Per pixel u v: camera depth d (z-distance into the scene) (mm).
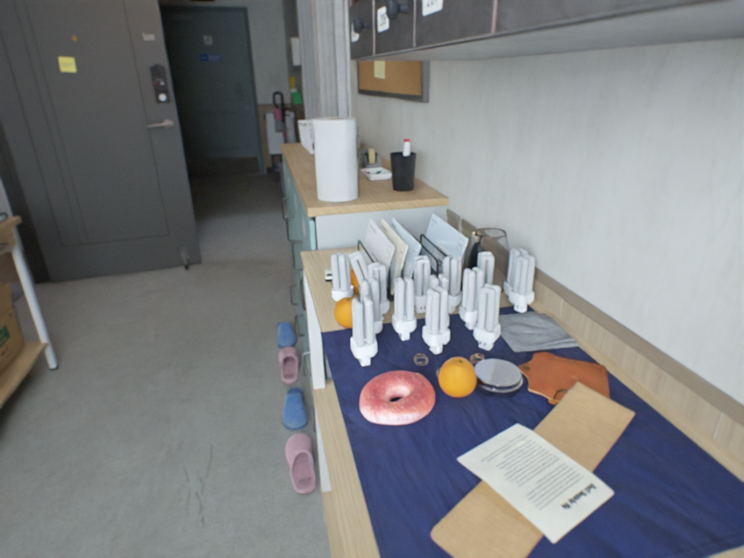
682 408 574
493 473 488
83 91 2846
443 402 601
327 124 1137
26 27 2650
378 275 765
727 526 432
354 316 658
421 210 1231
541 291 851
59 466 1666
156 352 2353
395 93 1542
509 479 480
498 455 512
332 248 1208
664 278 582
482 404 597
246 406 1956
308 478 1579
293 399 1886
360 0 830
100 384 2112
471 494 464
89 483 1594
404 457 516
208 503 1512
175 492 1554
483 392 611
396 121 1630
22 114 2783
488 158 999
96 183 3042
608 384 631
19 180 2937
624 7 255
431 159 1334
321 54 3228
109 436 1802
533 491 466
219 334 2509
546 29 343
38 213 2989
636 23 306
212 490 1559
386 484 482
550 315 816
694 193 528
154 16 2837
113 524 1445
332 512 1323
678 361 573
